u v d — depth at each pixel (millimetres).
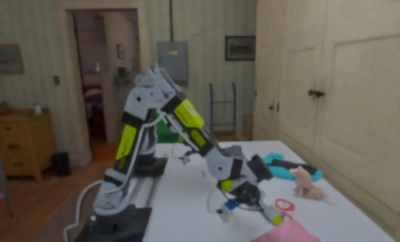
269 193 835
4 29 2599
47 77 2748
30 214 2028
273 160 1105
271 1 1698
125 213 597
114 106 3961
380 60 726
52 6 2570
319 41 1061
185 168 1061
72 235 1756
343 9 897
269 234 595
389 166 692
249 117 2660
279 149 1282
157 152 1271
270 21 1736
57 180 2668
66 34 2630
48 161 2772
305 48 1201
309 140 1183
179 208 755
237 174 514
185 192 854
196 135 504
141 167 983
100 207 592
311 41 1134
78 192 2381
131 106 510
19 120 2416
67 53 2679
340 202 766
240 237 618
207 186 895
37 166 2562
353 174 855
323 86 1041
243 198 553
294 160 1126
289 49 1395
